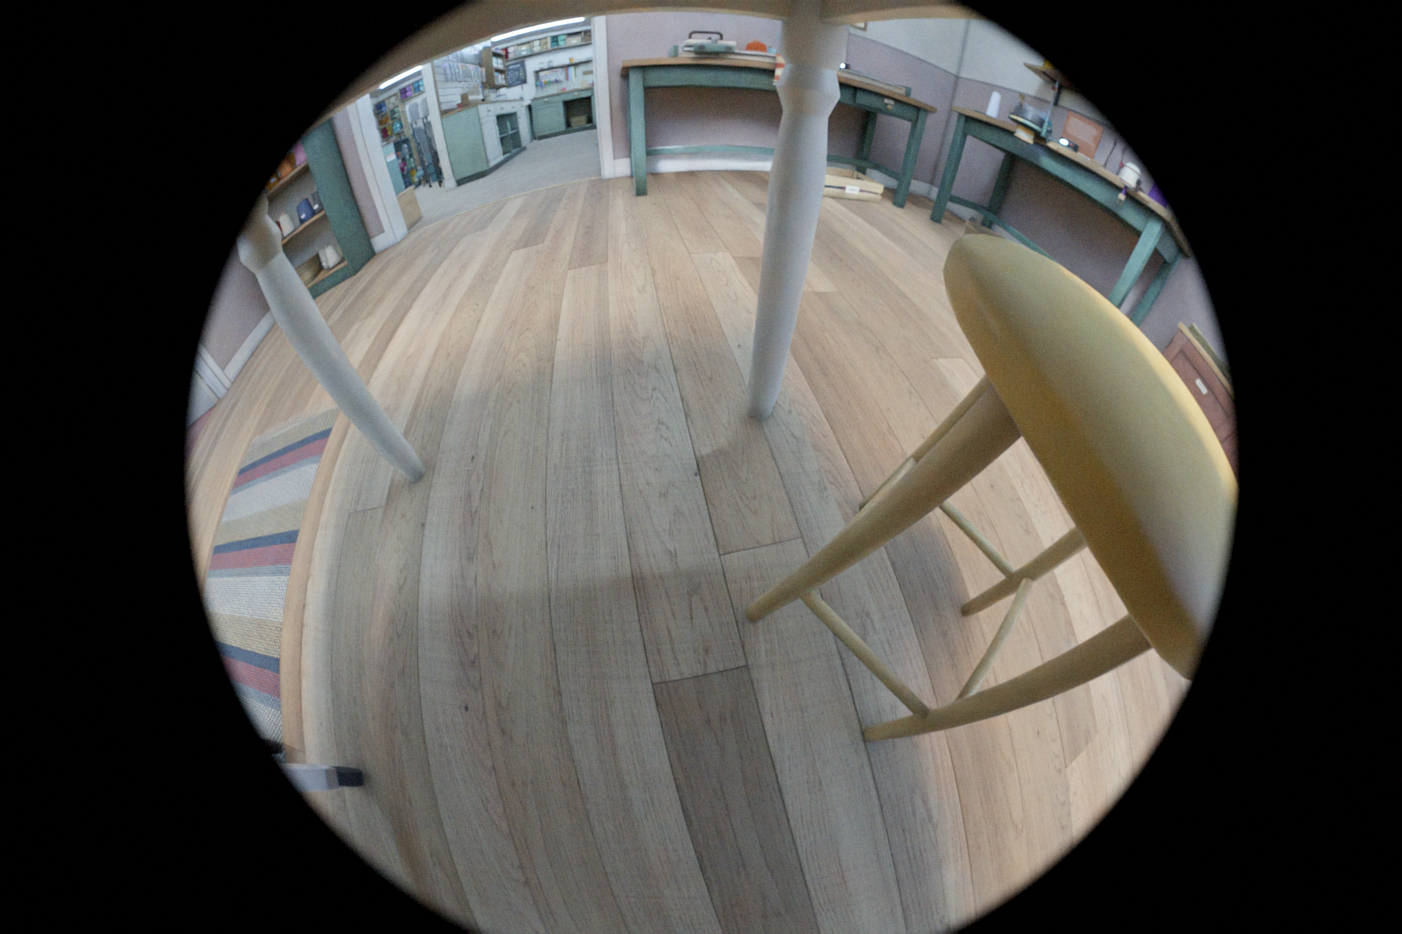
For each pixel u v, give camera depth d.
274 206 0.702
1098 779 0.230
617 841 0.291
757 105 1.458
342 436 0.631
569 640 0.450
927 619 0.470
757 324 0.509
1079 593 0.464
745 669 0.440
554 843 0.276
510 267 1.039
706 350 0.770
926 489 0.177
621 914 0.215
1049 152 0.681
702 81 0.993
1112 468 0.060
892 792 0.326
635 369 0.733
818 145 0.278
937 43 0.915
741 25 0.971
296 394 0.737
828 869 0.264
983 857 0.221
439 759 0.317
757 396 0.614
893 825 0.294
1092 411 0.070
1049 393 0.076
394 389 0.716
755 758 0.371
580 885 0.238
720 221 1.221
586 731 0.381
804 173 0.304
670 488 0.586
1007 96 0.897
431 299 0.964
